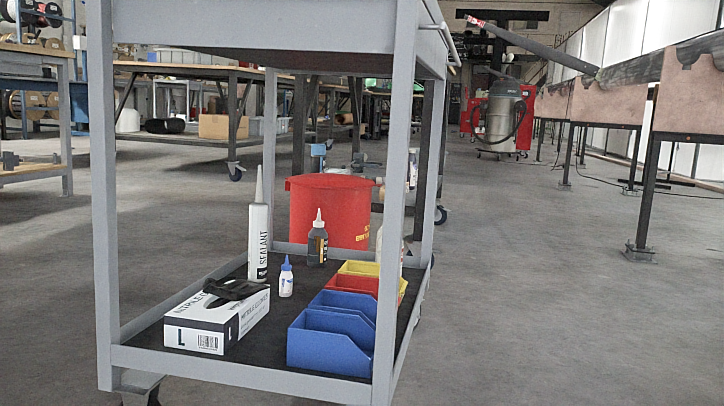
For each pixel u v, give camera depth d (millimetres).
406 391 1354
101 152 946
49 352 1447
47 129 8394
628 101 4946
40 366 1372
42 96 7350
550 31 23414
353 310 1113
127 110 8616
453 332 1727
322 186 1861
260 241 1454
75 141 7074
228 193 3952
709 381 1498
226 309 1108
